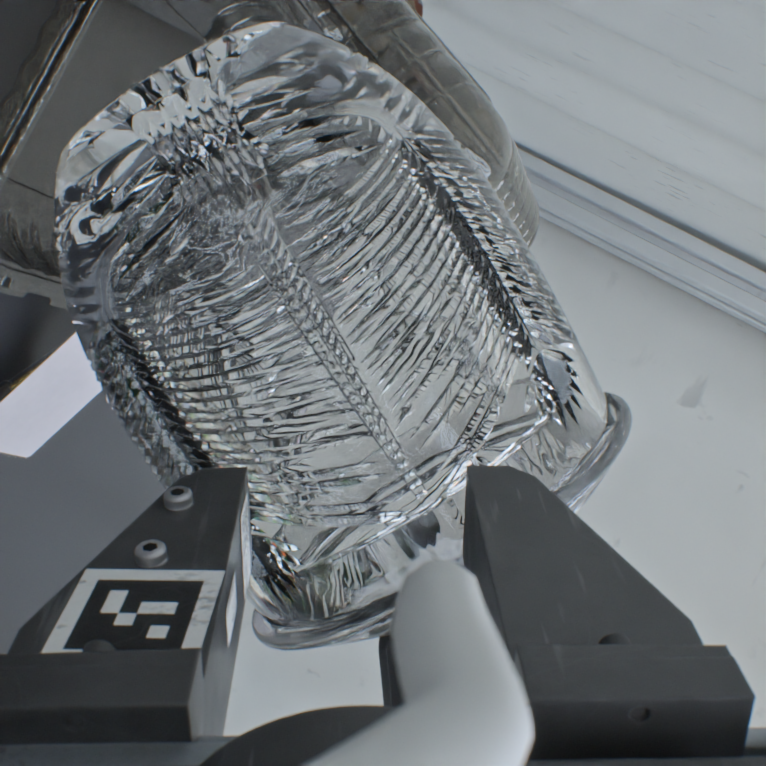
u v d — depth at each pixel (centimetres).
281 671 95.3
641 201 93.7
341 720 12.7
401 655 5.8
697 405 94.0
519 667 15.2
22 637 16.7
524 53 82.2
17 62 47.8
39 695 14.4
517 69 83.9
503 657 5.5
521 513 20.4
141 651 15.3
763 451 92.3
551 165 96.0
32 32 47.6
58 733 14.4
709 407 93.8
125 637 16.6
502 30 79.7
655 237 93.7
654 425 94.9
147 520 20.1
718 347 94.8
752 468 92.4
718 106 72.4
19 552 73.7
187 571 18.4
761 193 78.9
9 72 47.6
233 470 22.0
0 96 48.0
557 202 95.1
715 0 61.6
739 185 79.5
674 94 74.0
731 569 91.2
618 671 14.9
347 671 94.8
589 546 19.3
